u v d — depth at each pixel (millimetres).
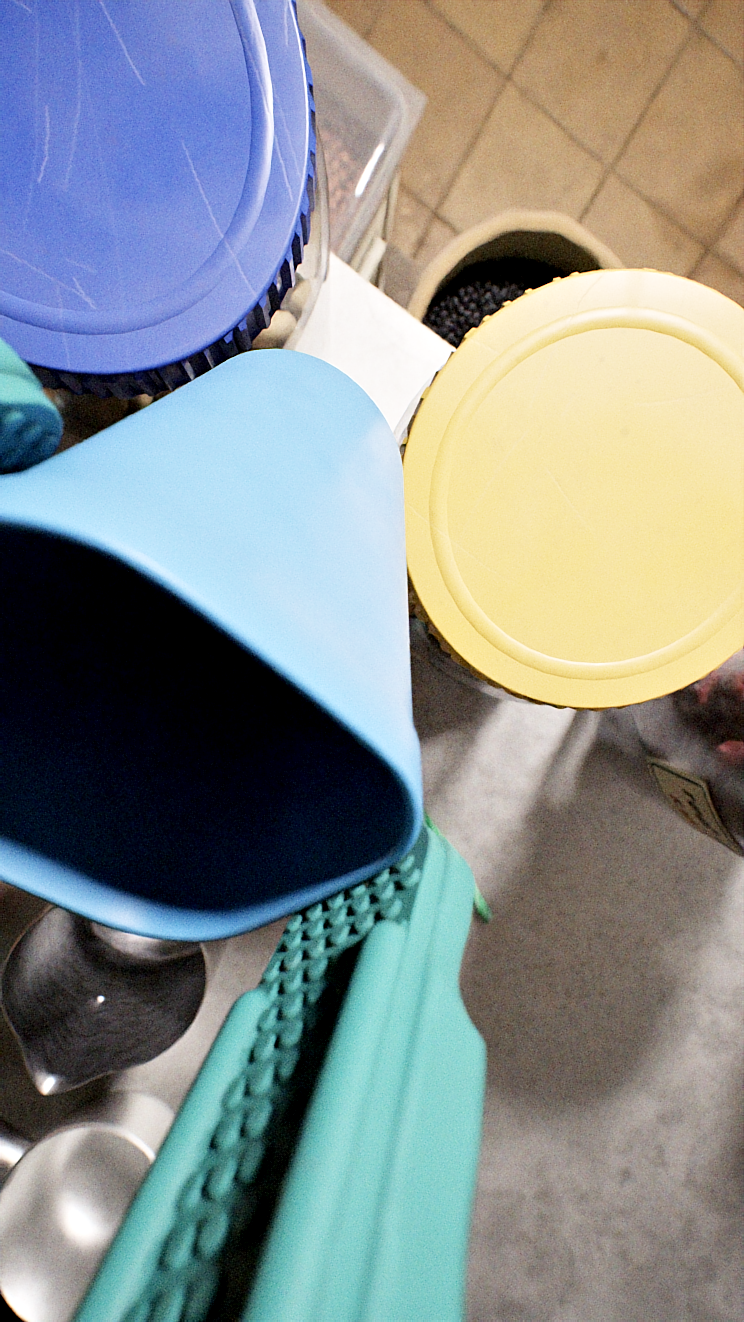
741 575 179
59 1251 340
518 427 169
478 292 680
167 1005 315
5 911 343
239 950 357
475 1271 389
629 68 1120
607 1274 397
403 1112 59
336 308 324
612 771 365
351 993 67
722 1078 391
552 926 372
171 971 346
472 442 168
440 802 358
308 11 600
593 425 171
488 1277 390
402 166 1103
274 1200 56
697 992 384
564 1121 385
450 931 80
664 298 169
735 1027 388
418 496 169
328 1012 72
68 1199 351
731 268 1169
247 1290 51
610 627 178
